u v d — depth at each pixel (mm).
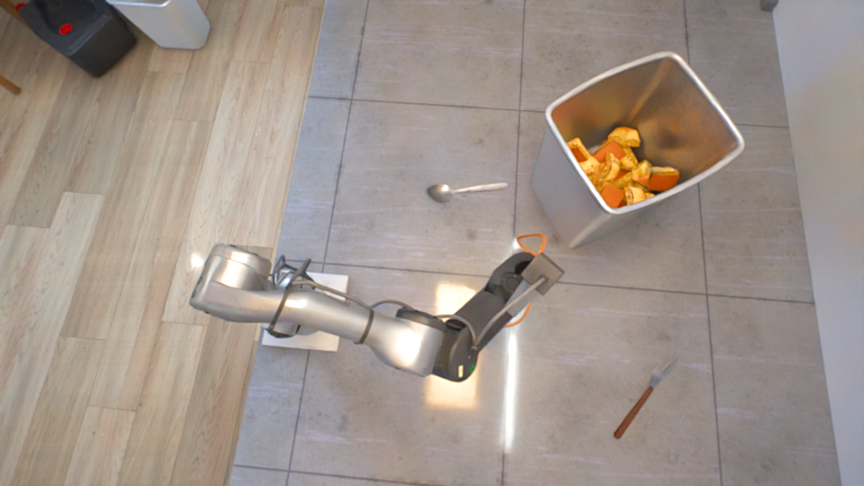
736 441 867
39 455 1633
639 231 992
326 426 891
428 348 541
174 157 1968
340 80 1120
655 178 889
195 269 1821
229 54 2116
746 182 1019
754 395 890
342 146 1067
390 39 1152
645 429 877
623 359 915
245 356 1718
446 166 1047
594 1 1172
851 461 825
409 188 1033
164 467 1613
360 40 1153
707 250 976
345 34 1160
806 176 991
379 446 879
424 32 1156
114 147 1989
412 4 1182
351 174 1046
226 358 1717
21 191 1937
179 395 1682
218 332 1746
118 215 1895
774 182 1018
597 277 965
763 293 947
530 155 1050
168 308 1778
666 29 1142
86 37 1953
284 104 2032
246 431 892
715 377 901
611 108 892
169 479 1601
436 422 889
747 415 880
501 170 1041
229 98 2047
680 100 806
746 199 1008
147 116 2030
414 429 886
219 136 1993
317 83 1119
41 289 1811
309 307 483
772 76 1097
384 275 976
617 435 862
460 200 1022
